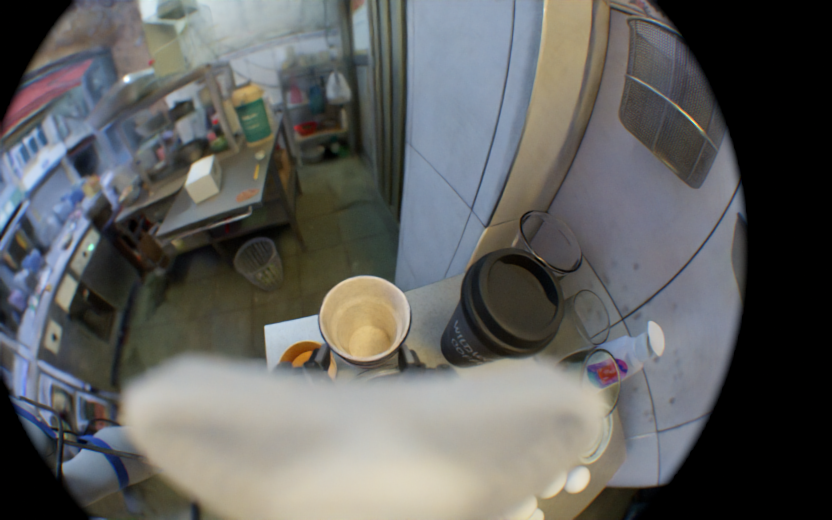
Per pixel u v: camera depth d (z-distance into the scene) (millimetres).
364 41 1066
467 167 306
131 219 1170
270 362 257
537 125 176
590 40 74
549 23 77
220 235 1106
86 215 704
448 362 246
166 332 989
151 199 753
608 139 151
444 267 483
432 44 251
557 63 112
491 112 214
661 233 97
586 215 234
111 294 852
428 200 481
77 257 568
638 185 124
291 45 1194
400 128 925
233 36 1044
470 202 327
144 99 485
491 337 129
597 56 88
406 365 151
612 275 195
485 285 143
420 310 296
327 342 166
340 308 220
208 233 1040
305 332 285
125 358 821
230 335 1004
